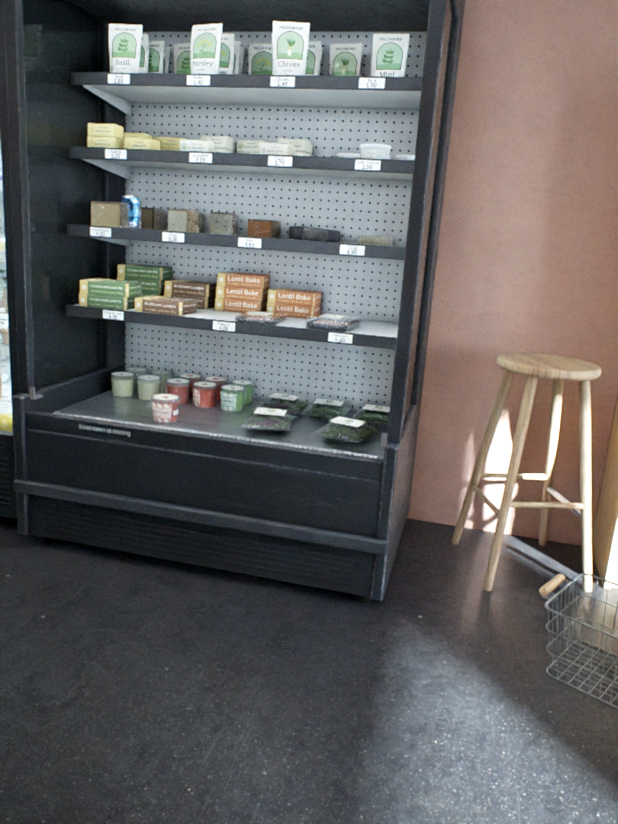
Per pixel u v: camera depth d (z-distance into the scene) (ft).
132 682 5.535
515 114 7.779
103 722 5.073
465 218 8.158
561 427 8.424
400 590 7.275
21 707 5.170
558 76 7.590
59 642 5.991
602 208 7.775
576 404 8.320
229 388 8.313
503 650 6.318
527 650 6.344
